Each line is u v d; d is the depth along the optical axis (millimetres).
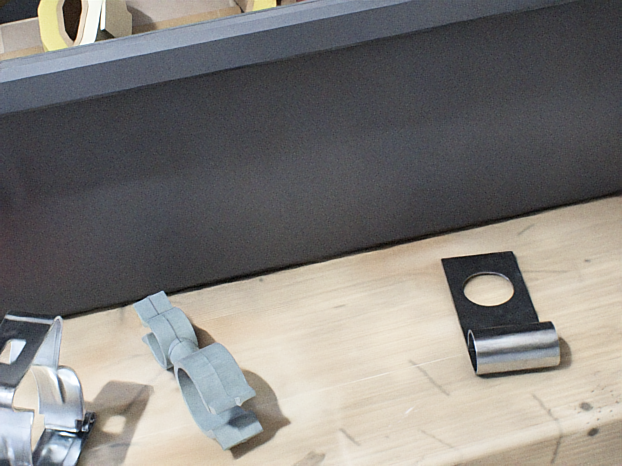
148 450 413
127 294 470
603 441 412
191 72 390
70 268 452
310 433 412
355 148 444
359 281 473
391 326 450
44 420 423
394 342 443
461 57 425
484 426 406
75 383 408
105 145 415
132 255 455
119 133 413
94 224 440
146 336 445
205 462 406
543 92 447
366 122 436
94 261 453
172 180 434
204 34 384
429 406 416
